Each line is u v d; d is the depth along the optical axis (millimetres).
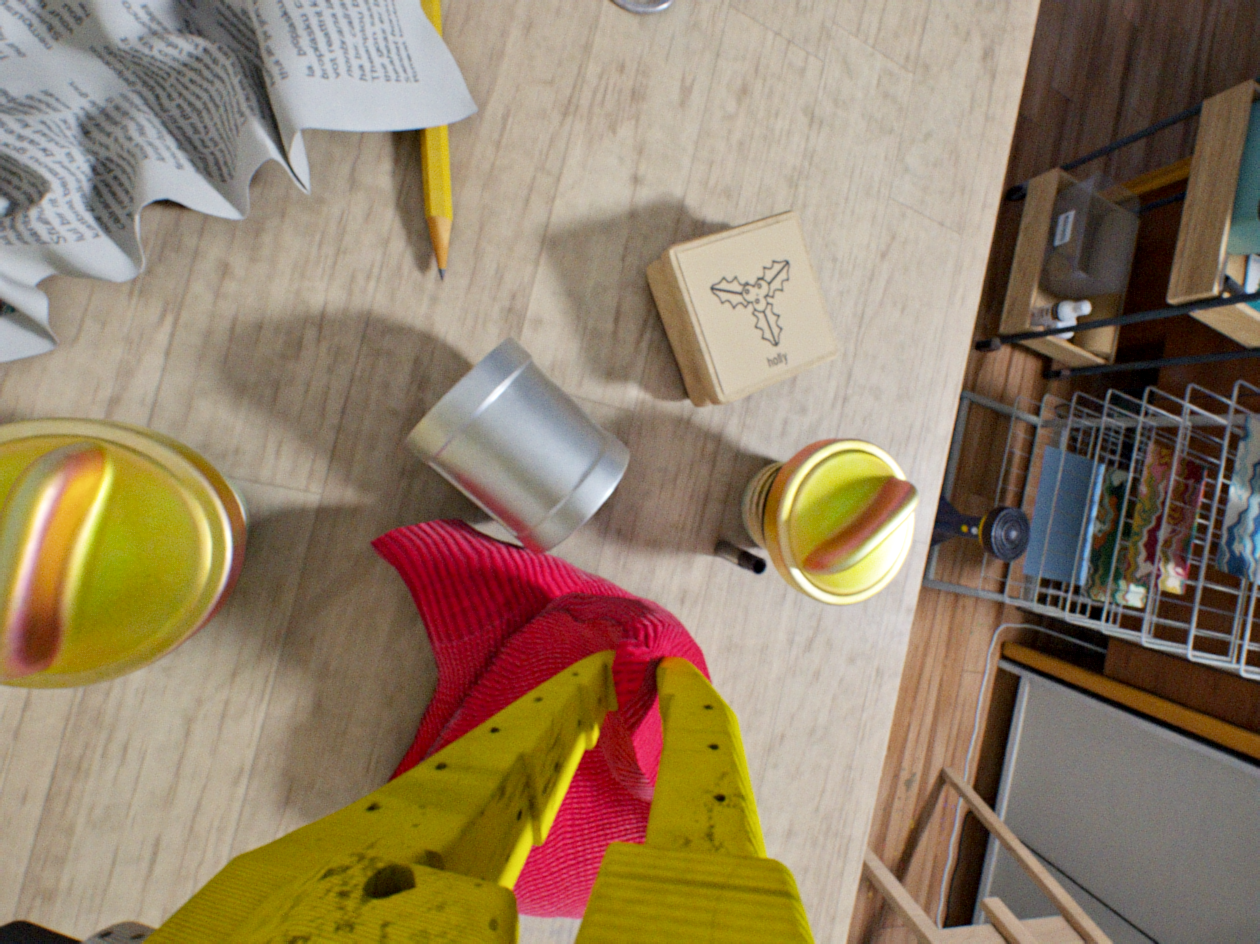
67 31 118
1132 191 1422
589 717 97
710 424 179
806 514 147
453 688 137
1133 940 1087
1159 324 1329
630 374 169
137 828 130
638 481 171
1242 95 946
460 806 67
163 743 131
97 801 127
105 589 95
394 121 132
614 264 166
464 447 119
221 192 124
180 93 123
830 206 193
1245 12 1758
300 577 140
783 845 196
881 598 208
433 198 141
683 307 149
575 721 94
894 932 1369
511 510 126
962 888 1448
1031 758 1338
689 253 148
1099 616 1608
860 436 201
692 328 150
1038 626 1515
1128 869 1120
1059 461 1188
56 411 122
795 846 198
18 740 122
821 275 193
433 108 139
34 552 84
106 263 115
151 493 97
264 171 134
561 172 159
